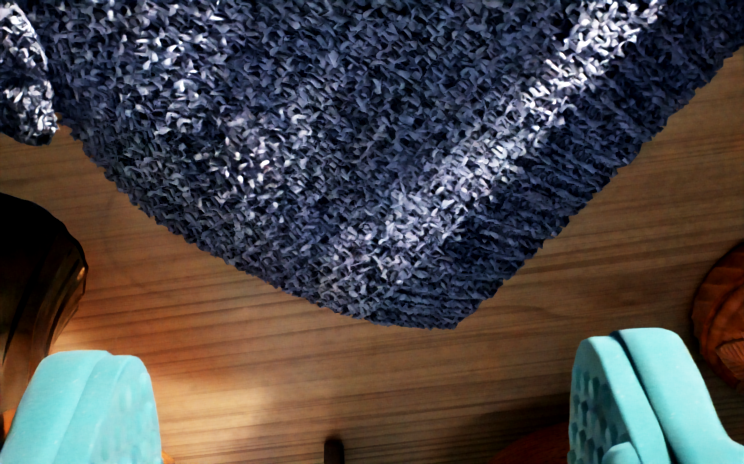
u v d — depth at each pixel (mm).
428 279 333
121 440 106
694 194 340
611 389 104
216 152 290
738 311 342
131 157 298
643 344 109
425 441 412
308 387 389
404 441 411
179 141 290
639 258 356
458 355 382
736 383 362
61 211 333
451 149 294
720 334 349
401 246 320
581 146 303
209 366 380
